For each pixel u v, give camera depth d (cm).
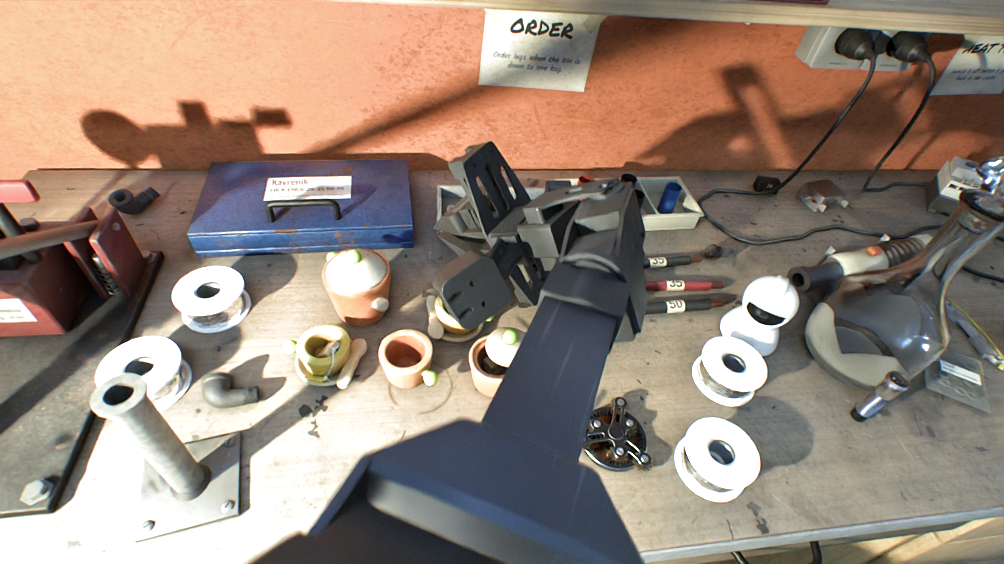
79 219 55.0
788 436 56.7
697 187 87.6
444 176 83.0
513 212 45.5
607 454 53.1
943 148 97.1
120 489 46.6
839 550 84.4
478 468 17.9
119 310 58.3
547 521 16.8
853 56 71.9
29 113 70.4
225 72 70.0
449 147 82.8
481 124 80.6
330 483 48.7
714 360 58.5
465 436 18.9
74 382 51.9
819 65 75.9
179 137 75.6
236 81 71.0
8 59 65.3
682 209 82.3
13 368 52.3
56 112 70.8
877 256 68.1
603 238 33.4
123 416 36.4
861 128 91.1
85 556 42.9
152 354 52.3
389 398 55.3
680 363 62.0
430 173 83.2
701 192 86.8
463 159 42.7
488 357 56.2
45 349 54.1
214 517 45.2
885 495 53.0
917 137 94.3
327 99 74.5
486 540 17.4
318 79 72.3
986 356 67.0
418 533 16.4
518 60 74.0
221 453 49.1
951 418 60.3
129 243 59.2
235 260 66.6
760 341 62.2
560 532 16.5
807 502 51.7
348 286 55.7
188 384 53.9
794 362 63.8
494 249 41.1
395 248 70.6
